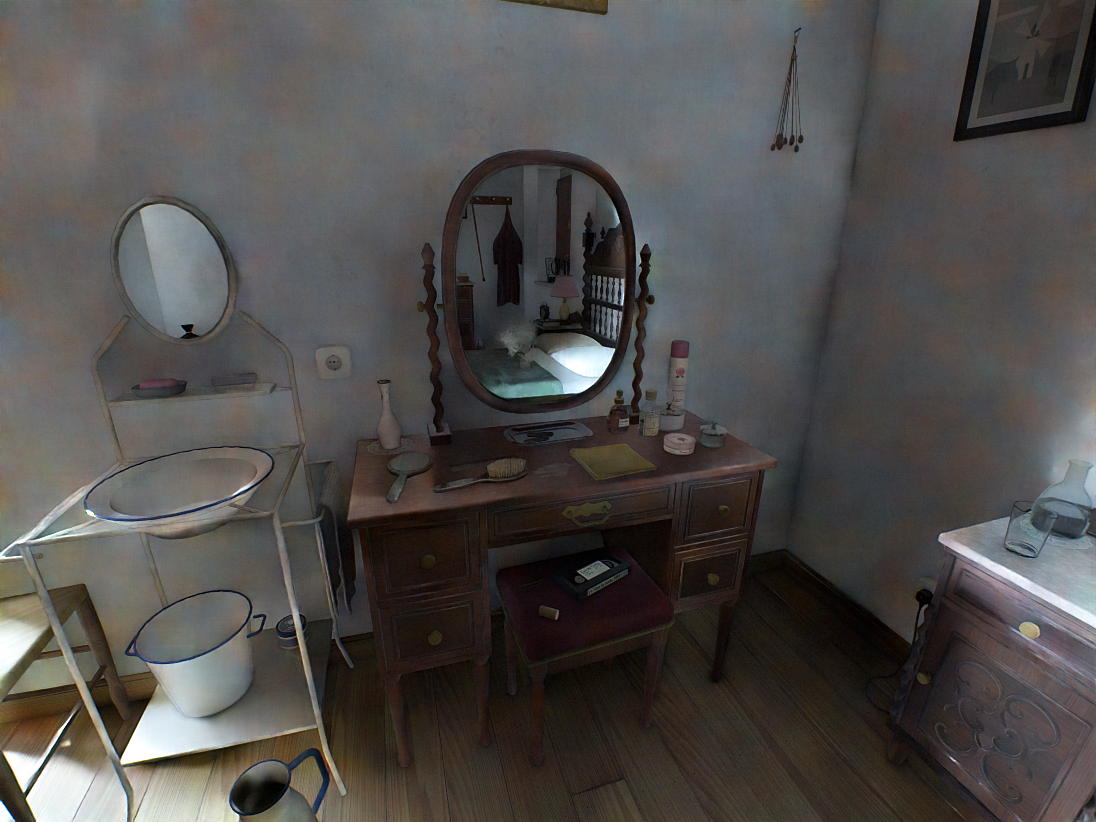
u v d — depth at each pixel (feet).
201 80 3.346
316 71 3.527
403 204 3.977
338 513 3.681
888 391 4.959
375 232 3.982
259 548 4.518
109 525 4.075
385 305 4.181
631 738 4.309
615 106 4.206
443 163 3.966
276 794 3.319
